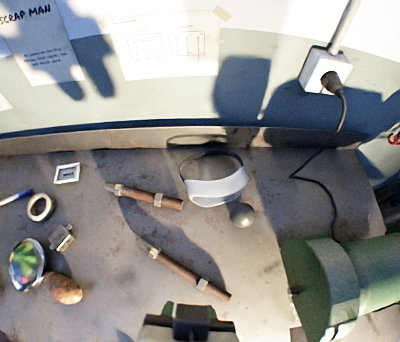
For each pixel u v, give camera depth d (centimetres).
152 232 45.2
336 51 30.1
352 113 47.9
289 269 30.8
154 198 46.1
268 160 55.6
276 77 39.5
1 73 31.8
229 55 35.1
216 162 54.9
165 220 46.7
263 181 52.2
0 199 47.1
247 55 35.0
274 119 51.7
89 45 31.0
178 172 53.1
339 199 49.7
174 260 40.6
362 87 39.4
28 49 28.7
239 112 49.5
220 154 55.8
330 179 52.9
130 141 53.5
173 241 44.3
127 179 51.8
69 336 32.0
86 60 33.7
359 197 50.0
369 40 28.5
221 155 56.0
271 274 40.6
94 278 39.1
